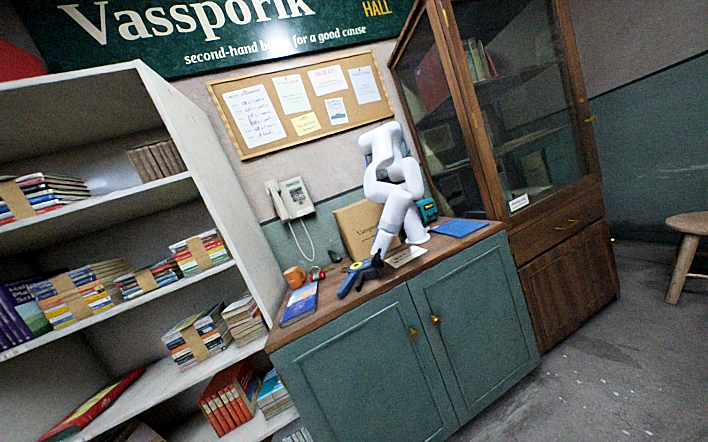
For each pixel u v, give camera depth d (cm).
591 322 90.8
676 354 70.0
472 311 64.9
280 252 89.0
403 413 59.5
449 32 62.0
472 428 71.3
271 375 74.2
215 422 66.0
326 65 89.6
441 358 62.4
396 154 73.7
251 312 63.7
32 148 62.0
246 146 82.4
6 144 57.3
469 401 66.3
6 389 52.8
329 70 89.9
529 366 73.4
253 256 67.3
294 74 86.1
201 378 57.1
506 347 69.8
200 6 75.5
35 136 58.3
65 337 66.6
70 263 69.1
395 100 100.6
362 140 63.4
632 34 100.9
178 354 62.1
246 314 63.1
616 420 60.8
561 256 80.8
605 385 69.2
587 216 84.6
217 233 61.4
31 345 47.1
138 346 75.4
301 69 86.8
